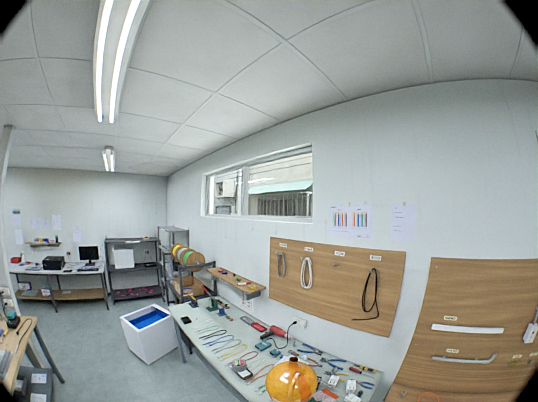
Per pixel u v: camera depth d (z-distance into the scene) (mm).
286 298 1434
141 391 1062
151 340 1660
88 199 2782
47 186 2072
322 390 756
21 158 1213
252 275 1775
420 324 705
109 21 311
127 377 1178
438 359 539
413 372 638
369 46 580
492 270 444
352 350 1000
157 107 1157
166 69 770
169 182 3919
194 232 2779
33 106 538
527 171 288
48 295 1704
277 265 1482
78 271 2125
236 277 1854
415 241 817
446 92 617
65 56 369
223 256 2157
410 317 772
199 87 988
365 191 1048
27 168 1658
